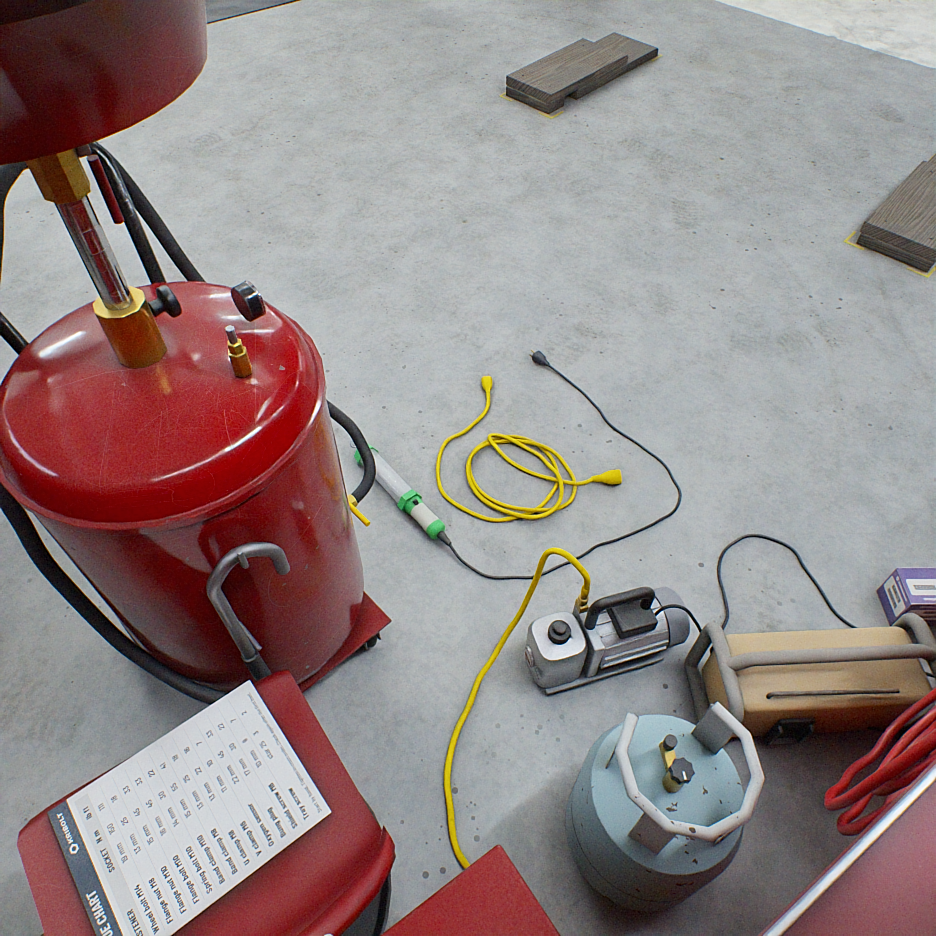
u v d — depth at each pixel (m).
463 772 1.362
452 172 2.637
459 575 1.619
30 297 2.208
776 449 1.841
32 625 1.546
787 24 3.426
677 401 1.942
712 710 0.986
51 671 1.483
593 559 1.644
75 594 1.136
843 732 1.407
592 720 1.421
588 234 2.404
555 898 1.236
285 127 2.837
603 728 1.412
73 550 0.940
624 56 3.049
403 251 2.348
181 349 0.928
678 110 2.918
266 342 0.968
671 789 1.007
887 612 1.549
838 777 1.356
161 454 0.852
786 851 1.280
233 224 2.440
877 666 1.308
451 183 2.593
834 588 1.598
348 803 0.930
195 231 2.416
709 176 2.619
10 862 1.271
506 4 3.573
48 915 0.855
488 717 1.425
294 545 1.037
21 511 1.051
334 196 2.543
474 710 1.434
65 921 0.854
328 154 2.714
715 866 0.992
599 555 1.650
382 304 2.187
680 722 1.104
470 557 1.647
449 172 2.637
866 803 1.161
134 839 0.898
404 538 1.679
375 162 2.679
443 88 3.035
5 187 0.936
